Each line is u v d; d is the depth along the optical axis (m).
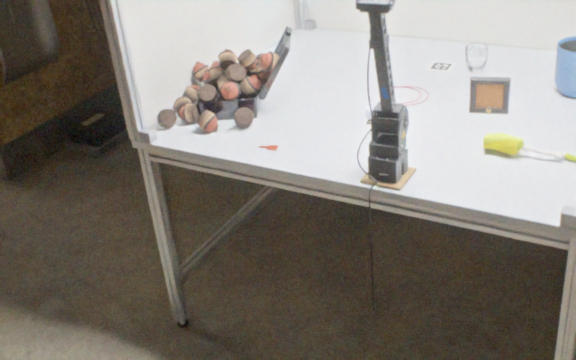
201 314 2.833
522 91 2.442
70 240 3.363
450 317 2.695
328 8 3.108
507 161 2.056
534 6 2.683
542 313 2.670
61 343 2.760
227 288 2.957
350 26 3.097
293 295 2.883
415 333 2.639
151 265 3.139
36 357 2.706
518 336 2.580
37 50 3.842
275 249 3.160
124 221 3.462
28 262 3.240
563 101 2.351
